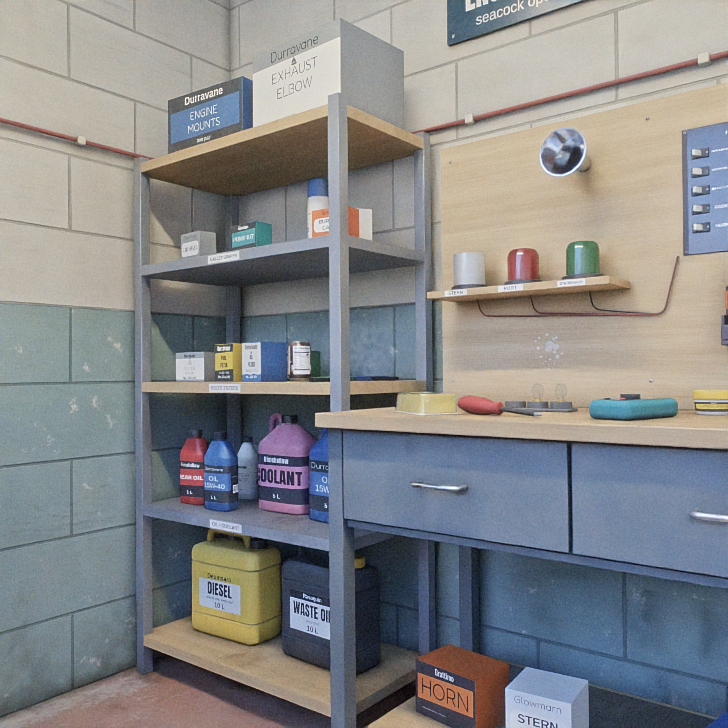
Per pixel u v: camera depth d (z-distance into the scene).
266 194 2.503
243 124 2.068
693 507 1.076
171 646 2.126
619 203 1.575
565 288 1.542
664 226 1.517
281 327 2.455
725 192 1.441
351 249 1.788
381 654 2.048
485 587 1.968
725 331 1.389
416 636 2.108
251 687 2.115
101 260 2.203
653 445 1.088
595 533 1.168
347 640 1.508
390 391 1.880
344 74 1.823
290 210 2.431
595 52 1.783
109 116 2.232
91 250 2.177
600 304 1.601
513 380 1.732
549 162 1.567
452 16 2.022
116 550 2.228
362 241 1.797
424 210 2.019
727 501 1.047
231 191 2.474
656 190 1.527
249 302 2.555
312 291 2.367
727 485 1.047
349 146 1.992
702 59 1.607
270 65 1.987
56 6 2.101
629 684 1.726
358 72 1.863
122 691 2.096
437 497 1.355
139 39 2.321
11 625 1.972
